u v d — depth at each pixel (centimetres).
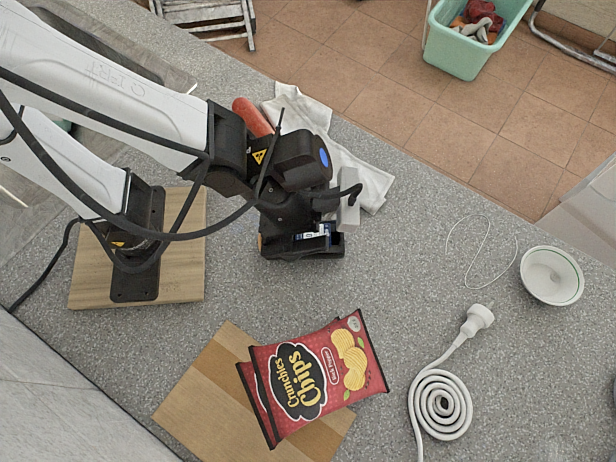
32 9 90.9
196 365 59.5
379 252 68.1
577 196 137.1
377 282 65.9
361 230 69.7
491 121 194.5
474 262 67.8
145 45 86.1
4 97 26.6
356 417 57.6
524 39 218.1
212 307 63.5
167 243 42.0
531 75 207.5
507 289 66.0
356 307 64.1
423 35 201.8
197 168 40.6
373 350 56.7
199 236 36.7
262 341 61.6
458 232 70.0
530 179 181.5
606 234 139.0
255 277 65.7
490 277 66.8
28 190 90.2
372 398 58.7
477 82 204.5
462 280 66.5
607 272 67.7
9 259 65.8
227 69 84.0
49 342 60.7
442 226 70.4
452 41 190.0
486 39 200.3
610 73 209.5
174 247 65.6
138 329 61.8
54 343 60.6
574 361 61.6
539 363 61.4
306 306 64.0
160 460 49.0
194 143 38.7
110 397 58.7
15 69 29.4
